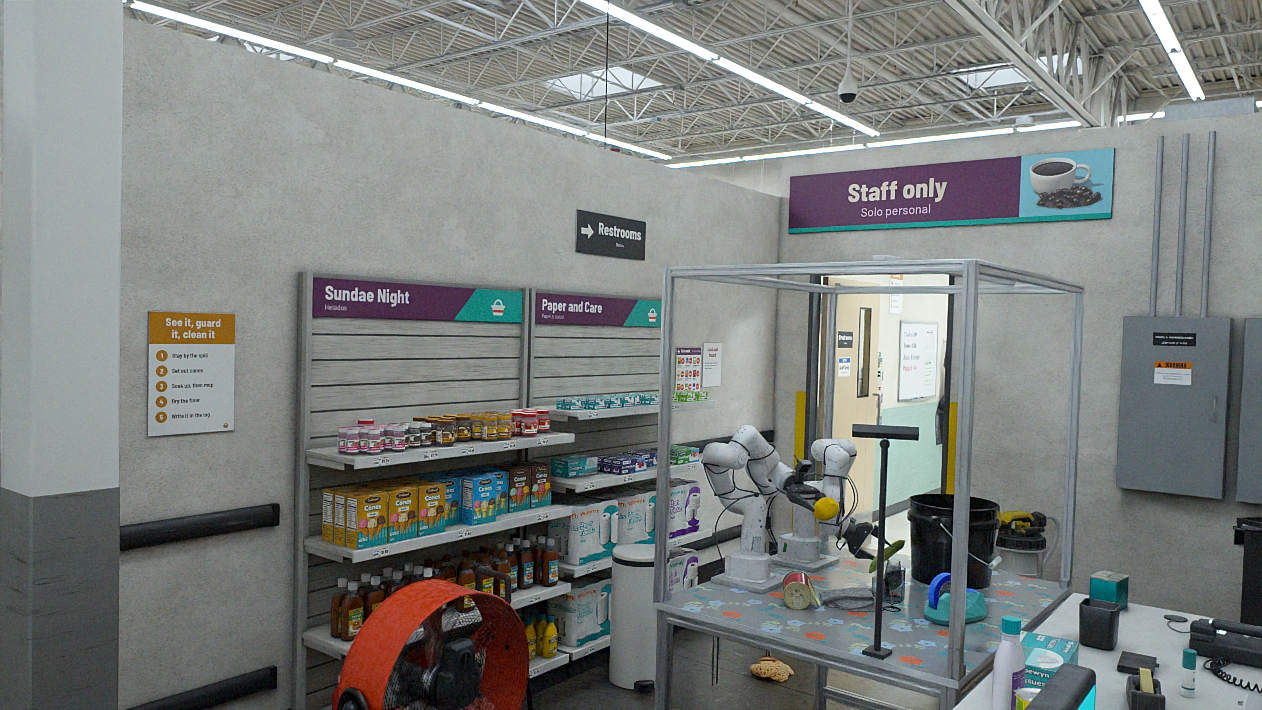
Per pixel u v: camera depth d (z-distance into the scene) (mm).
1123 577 2493
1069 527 3121
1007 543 4764
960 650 2236
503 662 3382
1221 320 4721
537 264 4503
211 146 3175
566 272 4677
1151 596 5063
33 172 2118
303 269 3479
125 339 2975
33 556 2146
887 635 2564
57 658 2196
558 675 4205
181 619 3160
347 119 3606
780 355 6464
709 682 4271
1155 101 13709
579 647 4336
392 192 3793
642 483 5046
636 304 5079
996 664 1697
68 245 2179
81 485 2224
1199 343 4781
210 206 3182
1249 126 4770
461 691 3025
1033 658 1854
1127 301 5123
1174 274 4983
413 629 2887
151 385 3040
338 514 3376
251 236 3307
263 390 3369
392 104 3775
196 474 3181
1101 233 5201
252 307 3321
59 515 2186
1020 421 5478
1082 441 5271
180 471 3136
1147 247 5061
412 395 3870
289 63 3398
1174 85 13556
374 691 2835
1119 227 5145
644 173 5169
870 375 6992
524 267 4432
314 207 3506
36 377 2137
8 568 2223
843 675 4406
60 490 2187
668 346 2782
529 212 4443
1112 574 2522
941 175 5743
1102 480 5209
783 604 2829
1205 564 4906
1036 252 5415
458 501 3791
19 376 2174
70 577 2211
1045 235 5384
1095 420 5228
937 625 2665
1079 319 3096
